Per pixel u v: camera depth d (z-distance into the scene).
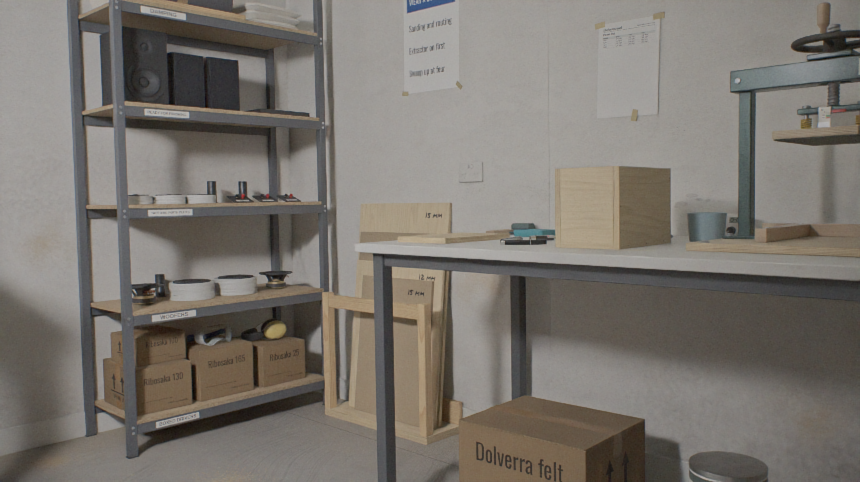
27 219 2.723
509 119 2.640
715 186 2.140
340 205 3.315
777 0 1.998
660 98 2.243
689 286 1.472
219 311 2.858
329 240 3.381
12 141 2.680
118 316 2.977
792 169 1.994
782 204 2.016
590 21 2.395
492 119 2.693
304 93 3.454
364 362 3.055
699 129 2.164
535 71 2.552
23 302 2.720
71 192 2.833
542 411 2.218
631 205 1.726
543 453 1.960
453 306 2.873
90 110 2.774
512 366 2.590
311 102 3.421
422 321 2.692
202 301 2.863
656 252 1.587
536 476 1.979
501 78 2.655
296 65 3.486
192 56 2.865
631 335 2.351
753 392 2.095
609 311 2.401
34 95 2.730
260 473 2.456
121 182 2.569
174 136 3.131
